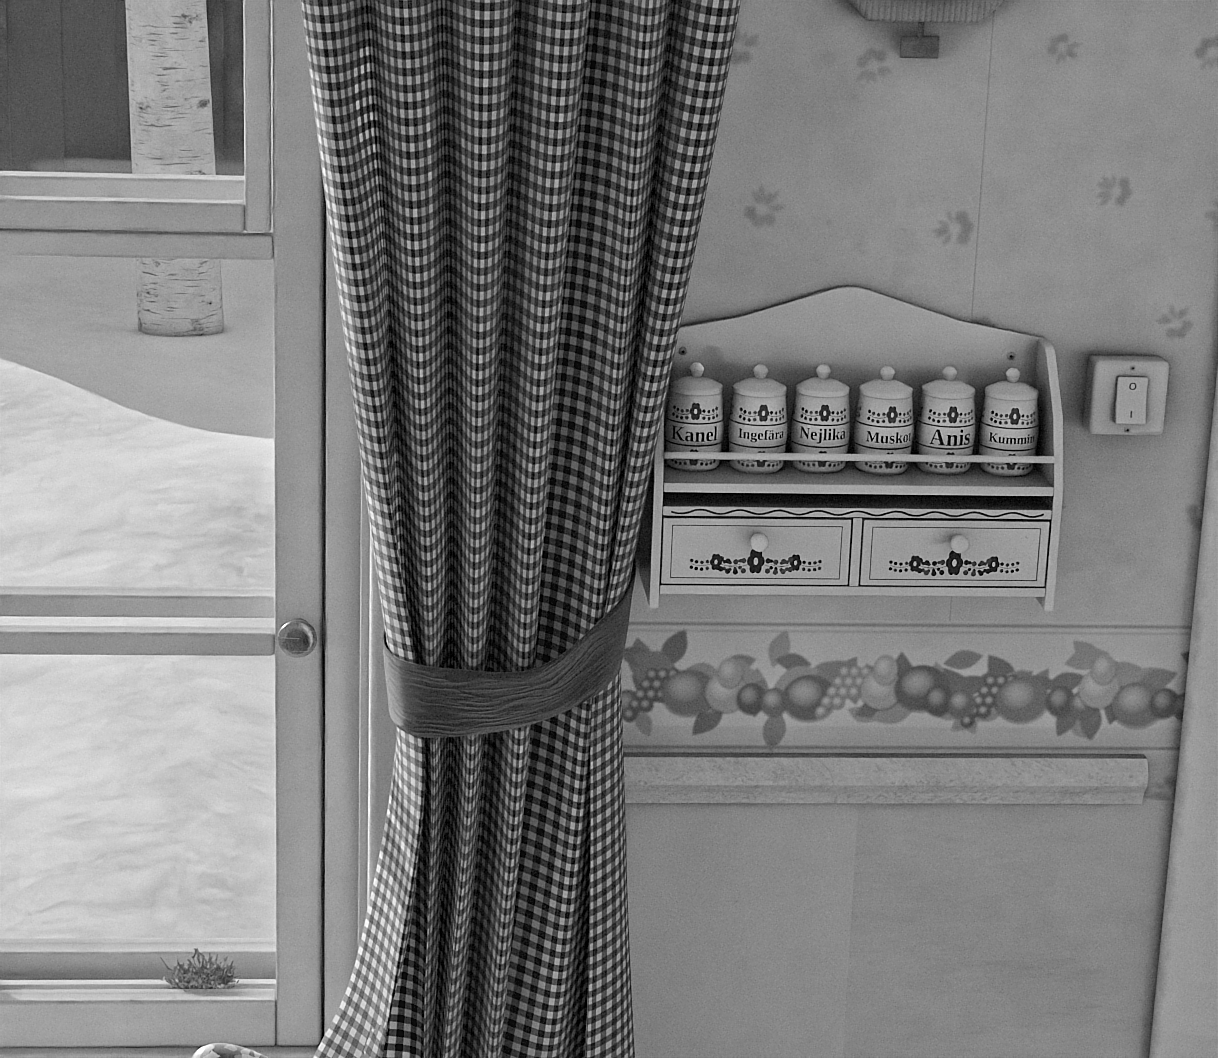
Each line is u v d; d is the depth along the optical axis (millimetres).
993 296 2324
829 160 2280
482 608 2235
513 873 2299
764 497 2284
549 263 2145
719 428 2272
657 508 2248
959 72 2266
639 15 2104
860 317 2313
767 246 2297
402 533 2272
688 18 2130
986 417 2290
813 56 2254
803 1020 2511
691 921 2474
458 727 2246
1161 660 2432
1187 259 2327
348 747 2454
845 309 2310
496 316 2182
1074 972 2516
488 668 2314
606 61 2156
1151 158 2299
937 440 2282
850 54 2255
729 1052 2515
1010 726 2441
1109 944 2511
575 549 2267
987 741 2443
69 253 2321
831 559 2272
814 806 2449
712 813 2444
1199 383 2360
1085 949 2510
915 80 2266
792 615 2395
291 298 2344
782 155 2276
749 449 2270
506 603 2270
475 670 2219
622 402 2207
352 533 2396
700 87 2122
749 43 2247
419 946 2365
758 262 2301
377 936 2346
